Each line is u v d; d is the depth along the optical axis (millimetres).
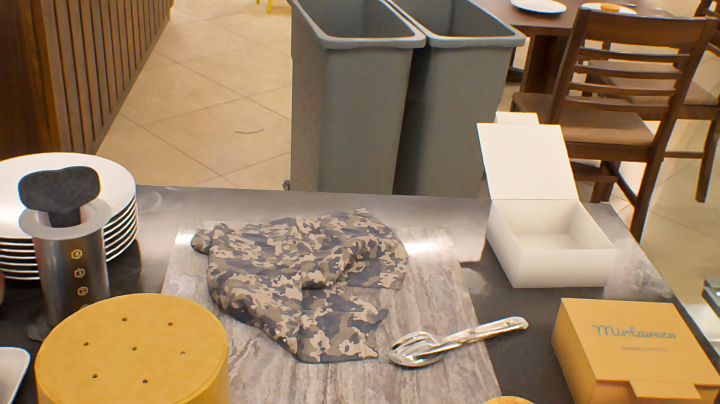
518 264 865
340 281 859
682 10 6057
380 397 704
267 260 864
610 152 2460
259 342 758
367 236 905
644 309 767
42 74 2325
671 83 2970
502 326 804
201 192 1021
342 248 876
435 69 1896
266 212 988
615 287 901
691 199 3104
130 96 3571
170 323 665
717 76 4599
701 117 2868
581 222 961
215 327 662
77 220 711
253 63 4117
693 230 2875
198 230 923
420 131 2020
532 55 2900
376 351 751
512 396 674
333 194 1046
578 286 894
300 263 851
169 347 635
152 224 940
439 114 1963
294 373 723
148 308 678
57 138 2439
